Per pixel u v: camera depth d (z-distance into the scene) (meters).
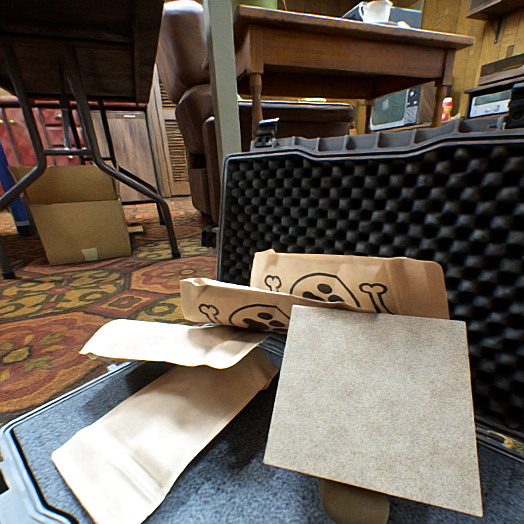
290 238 0.429
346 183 0.357
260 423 0.323
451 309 0.319
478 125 0.274
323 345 0.261
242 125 1.259
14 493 0.261
